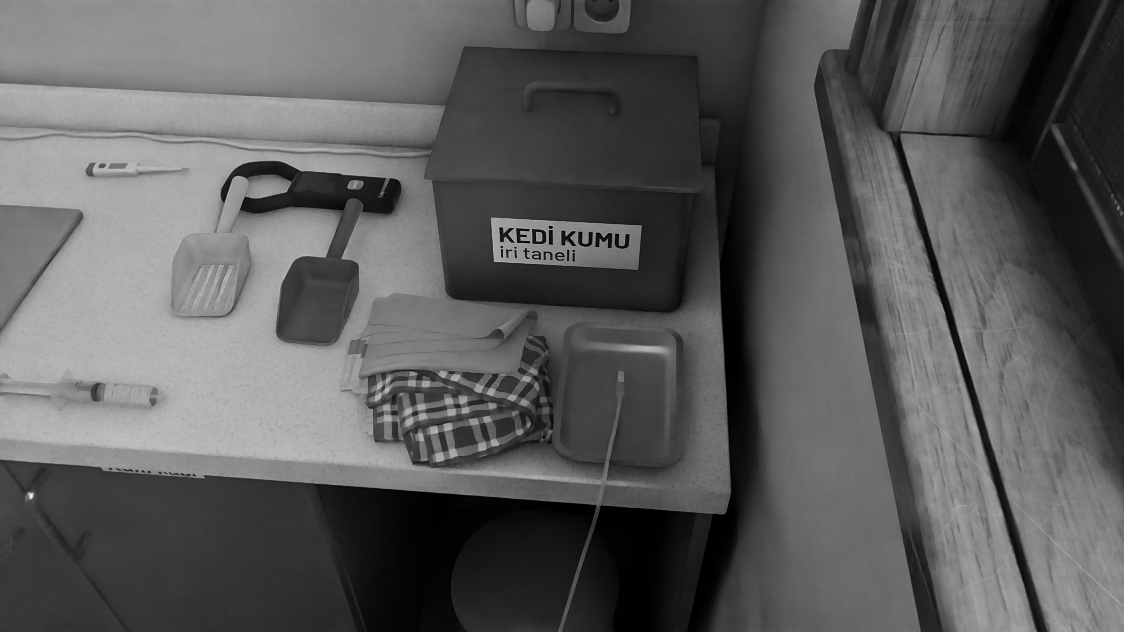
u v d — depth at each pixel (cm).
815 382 67.0
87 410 90.2
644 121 94.5
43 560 111.9
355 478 87.3
